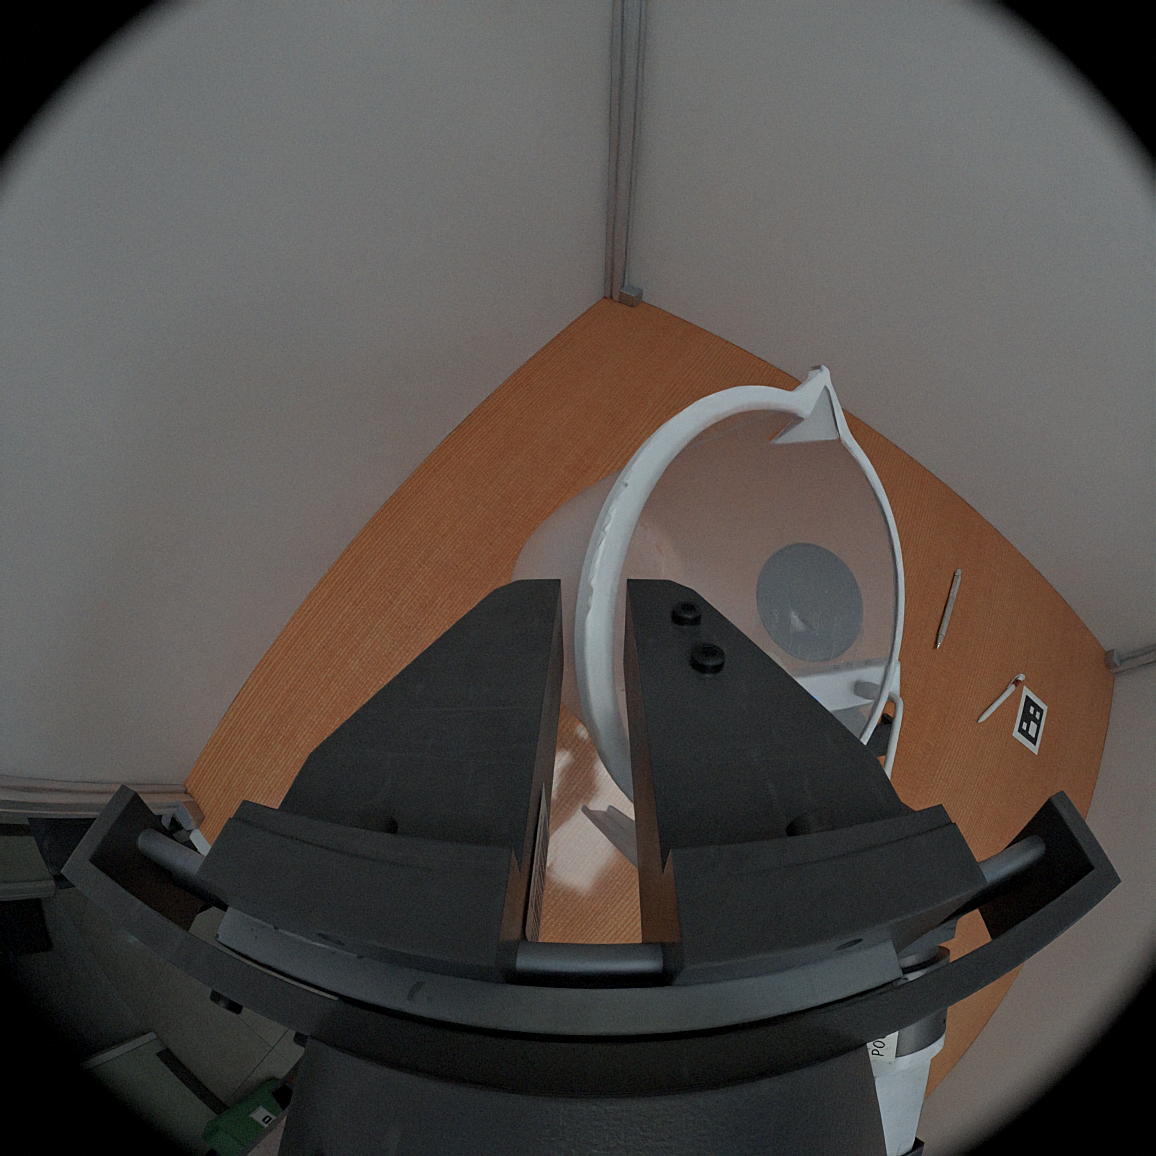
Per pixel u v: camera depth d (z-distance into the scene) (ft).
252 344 0.866
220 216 0.564
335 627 1.590
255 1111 1.370
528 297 1.731
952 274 1.040
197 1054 1.991
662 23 0.785
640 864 0.197
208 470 0.951
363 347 1.206
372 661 1.544
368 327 1.171
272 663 1.534
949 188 0.782
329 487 1.440
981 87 0.378
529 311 1.804
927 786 1.312
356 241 0.925
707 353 2.067
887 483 1.799
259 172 0.561
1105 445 0.917
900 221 1.028
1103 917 0.562
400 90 0.644
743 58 0.802
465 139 0.920
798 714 0.203
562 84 0.961
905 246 1.096
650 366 2.027
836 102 0.781
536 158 1.179
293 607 1.586
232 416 0.937
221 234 0.598
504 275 1.518
